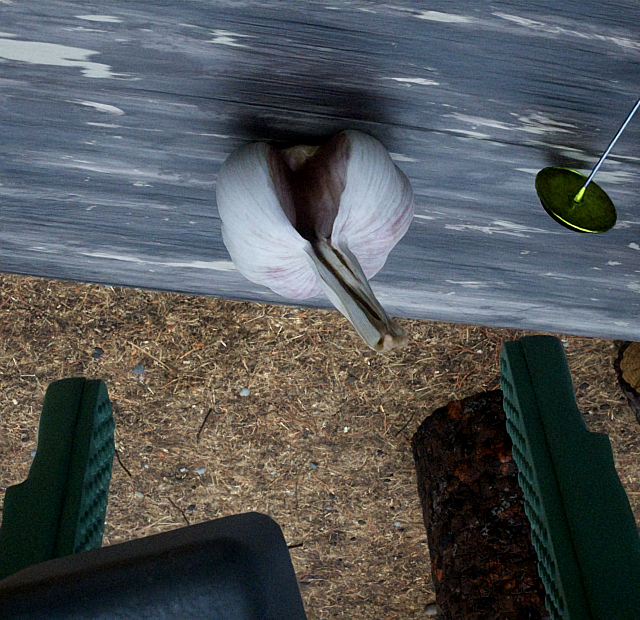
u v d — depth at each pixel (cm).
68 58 41.0
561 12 41.1
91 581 10.5
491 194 46.9
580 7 41.0
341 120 43.9
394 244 43.8
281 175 42.9
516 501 181.2
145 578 10.5
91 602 10.4
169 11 40.0
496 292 50.9
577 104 44.1
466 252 49.1
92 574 10.6
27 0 39.2
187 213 46.6
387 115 43.9
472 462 186.2
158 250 47.8
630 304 52.0
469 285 50.5
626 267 50.3
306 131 44.1
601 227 44.8
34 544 24.4
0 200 45.3
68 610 10.4
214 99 42.8
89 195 45.5
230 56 41.5
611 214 45.5
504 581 175.5
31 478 26.1
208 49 41.2
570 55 42.5
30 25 39.9
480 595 176.0
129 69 41.6
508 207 47.5
